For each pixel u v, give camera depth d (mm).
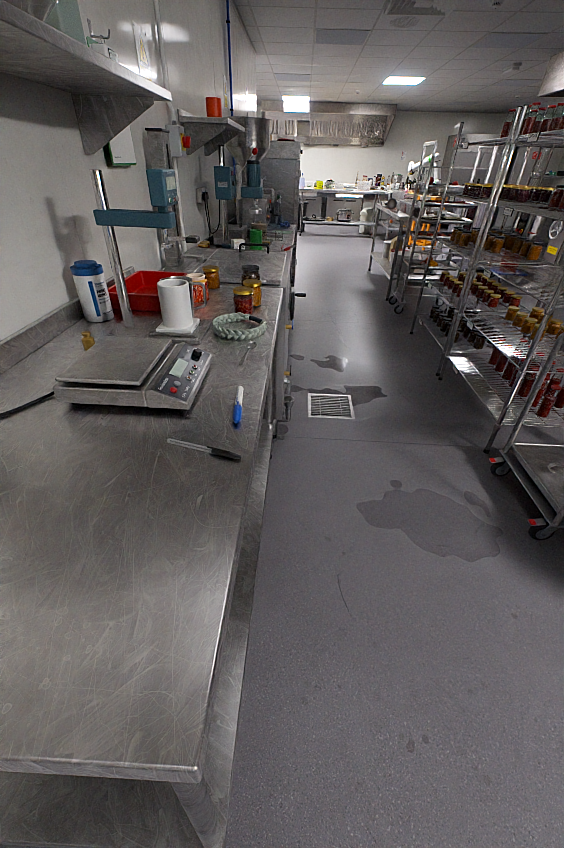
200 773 331
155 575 461
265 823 909
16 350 910
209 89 2670
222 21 2963
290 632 1273
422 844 890
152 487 584
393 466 1994
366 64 5185
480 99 7521
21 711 347
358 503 1767
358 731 1058
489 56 4664
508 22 3587
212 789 781
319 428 2262
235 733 857
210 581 457
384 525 1664
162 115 1830
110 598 436
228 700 908
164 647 394
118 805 759
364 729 1062
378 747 1031
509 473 1977
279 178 3738
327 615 1324
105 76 854
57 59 722
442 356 2787
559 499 1569
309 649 1230
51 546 491
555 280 2386
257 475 1560
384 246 5174
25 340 938
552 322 2211
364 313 4064
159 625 412
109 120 1148
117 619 416
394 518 1699
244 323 1193
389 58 4866
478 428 2313
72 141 1137
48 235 1048
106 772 328
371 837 896
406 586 1425
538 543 1611
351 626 1295
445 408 2495
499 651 1245
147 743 330
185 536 510
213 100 2175
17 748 325
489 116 9182
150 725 340
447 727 1073
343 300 4434
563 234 4598
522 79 5787
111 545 495
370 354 3179
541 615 1351
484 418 2409
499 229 2963
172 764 319
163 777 330
